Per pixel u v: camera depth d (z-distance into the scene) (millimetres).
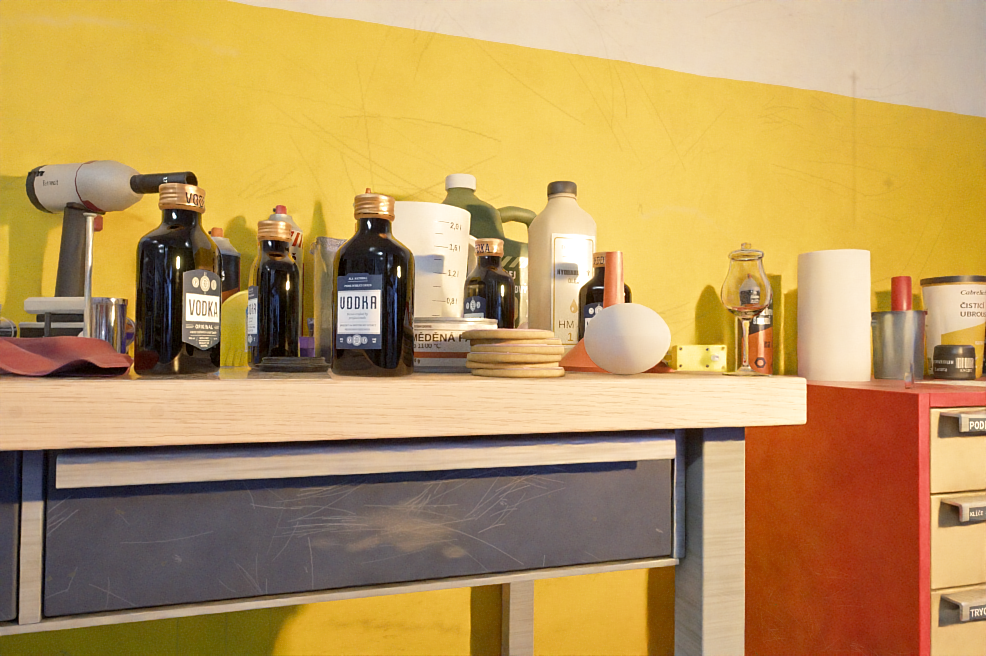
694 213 1279
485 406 450
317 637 1055
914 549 794
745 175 1316
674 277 1263
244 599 462
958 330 1215
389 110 1103
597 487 540
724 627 551
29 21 948
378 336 462
